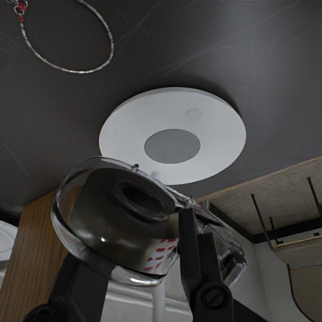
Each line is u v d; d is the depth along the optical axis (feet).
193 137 1.187
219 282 0.329
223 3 0.813
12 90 1.029
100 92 1.052
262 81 1.040
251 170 1.504
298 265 8.985
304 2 0.822
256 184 7.470
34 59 0.933
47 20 0.833
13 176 1.465
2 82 1.000
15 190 1.574
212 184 1.604
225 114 1.086
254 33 0.890
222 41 0.908
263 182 7.402
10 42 0.883
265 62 0.976
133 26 0.857
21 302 1.270
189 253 0.364
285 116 1.190
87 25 0.849
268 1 0.814
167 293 4.977
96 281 0.438
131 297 4.134
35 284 1.273
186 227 0.403
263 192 7.823
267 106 1.141
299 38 0.910
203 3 0.811
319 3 0.828
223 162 1.342
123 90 1.048
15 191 1.582
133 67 0.972
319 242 6.549
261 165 1.471
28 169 1.421
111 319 3.781
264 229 7.420
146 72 0.989
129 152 1.256
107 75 0.993
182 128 1.141
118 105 1.105
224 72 1.002
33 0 0.789
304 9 0.838
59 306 0.365
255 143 1.325
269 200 8.208
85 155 1.348
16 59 0.930
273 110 1.160
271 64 0.983
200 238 0.415
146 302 4.344
